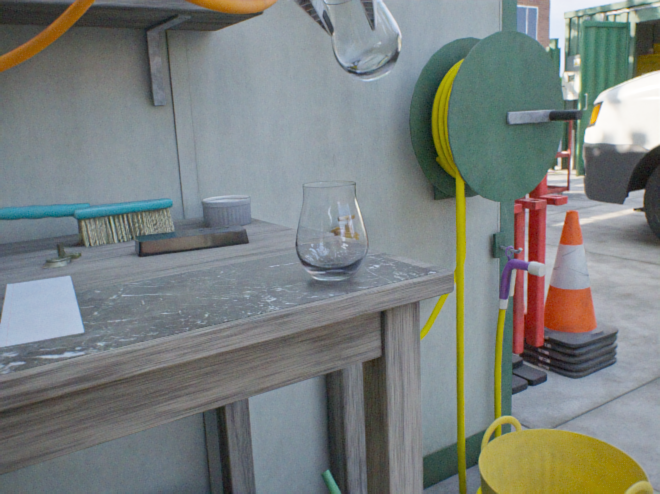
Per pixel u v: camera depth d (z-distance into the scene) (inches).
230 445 49.68
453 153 52.64
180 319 23.50
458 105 52.14
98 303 26.13
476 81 52.86
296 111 52.70
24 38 40.83
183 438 51.47
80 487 47.34
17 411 20.61
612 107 174.17
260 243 37.07
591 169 185.12
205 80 47.95
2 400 18.96
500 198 56.66
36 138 42.10
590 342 93.56
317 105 53.74
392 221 60.27
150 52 44.65
